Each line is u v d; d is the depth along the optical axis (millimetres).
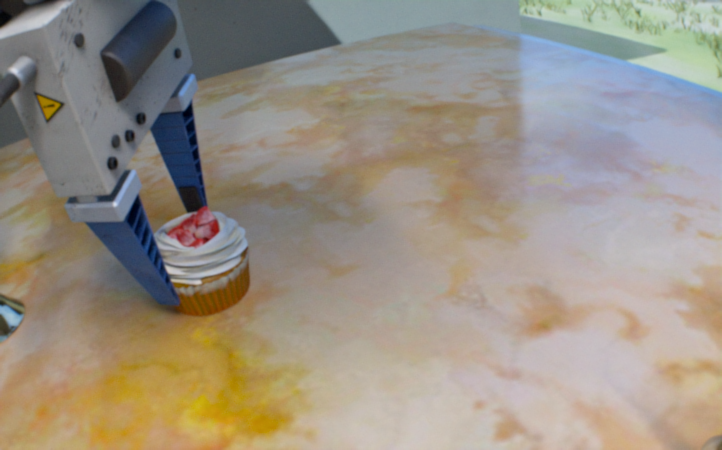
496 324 301
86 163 223
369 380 277
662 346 262
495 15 2752
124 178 253
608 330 281
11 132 1934
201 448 246
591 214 387
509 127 547
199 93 820
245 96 763
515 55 792
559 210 397
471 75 719
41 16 186
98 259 417
